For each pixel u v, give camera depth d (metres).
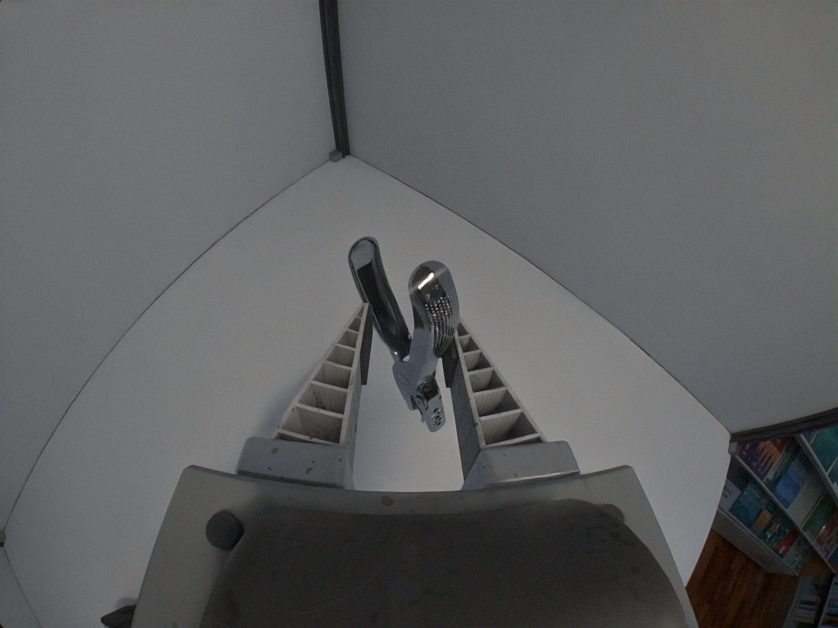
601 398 0.351
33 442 0.189
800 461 0.470
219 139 0.303
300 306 0.373
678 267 0.265
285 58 0.292
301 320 0.365
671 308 0.306
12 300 0.135
